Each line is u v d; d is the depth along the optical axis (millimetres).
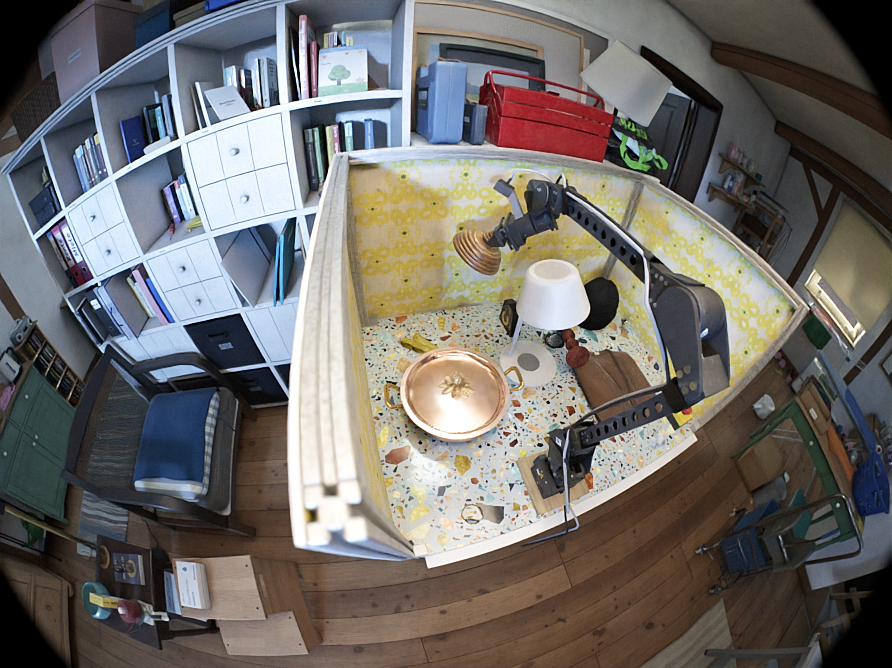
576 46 798
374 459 538
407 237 834
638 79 645
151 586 374
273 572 748
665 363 301
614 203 907
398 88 701
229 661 495
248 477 1236
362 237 793
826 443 551
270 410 1536
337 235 286
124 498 526
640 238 932
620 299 1114
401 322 1031
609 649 672
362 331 992
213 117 569
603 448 724
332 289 223
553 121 740
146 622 258
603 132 782
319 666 625
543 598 929
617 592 893
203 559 587
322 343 193
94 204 440
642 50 796
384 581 985
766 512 746
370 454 486
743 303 556
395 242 835
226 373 1248
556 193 507
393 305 1007
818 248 1282
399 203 749
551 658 696
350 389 183
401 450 714
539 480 629
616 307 1005
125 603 231
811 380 828
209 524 833
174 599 554
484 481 666
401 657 722
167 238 760
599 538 1116
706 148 1306
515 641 783
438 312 1076
